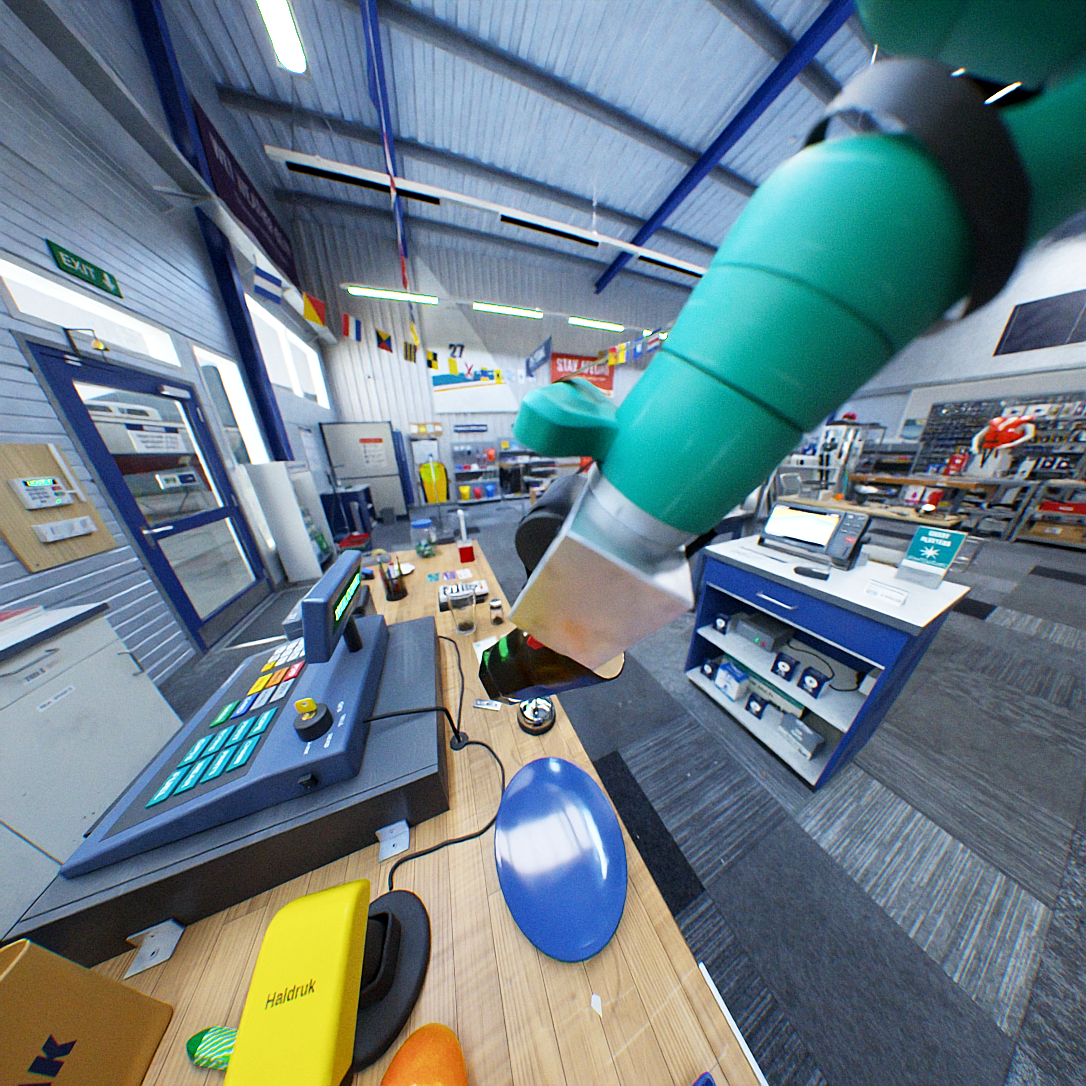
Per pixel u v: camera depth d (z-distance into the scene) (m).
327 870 0.329
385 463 5.372
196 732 0.380
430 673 0.521
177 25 2.397
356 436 5.041
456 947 0.273
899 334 0.066
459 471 6.853
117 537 1.511
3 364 1.148
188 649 1.834
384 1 2.465
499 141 3.777
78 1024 0.180
